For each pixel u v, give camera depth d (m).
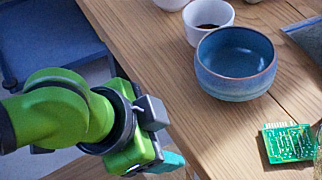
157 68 0.903
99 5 1.031
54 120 0.469
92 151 0.550
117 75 1.312
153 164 0.600
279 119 0.811
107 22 0.994
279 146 0.766
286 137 0.776
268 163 0.758
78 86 0.484
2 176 1.906
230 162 0.763
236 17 0.979
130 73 0.926
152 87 0.874
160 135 1.984
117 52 0.953
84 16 2.262
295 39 0.929
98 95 0.535
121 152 0.562
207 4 0.922
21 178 1.894
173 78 0.884
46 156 1.953
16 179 1.893
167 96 0.858
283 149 0.762
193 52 0.924
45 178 0.969
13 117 0.453
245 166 0.757
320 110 0.817
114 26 0.985
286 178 0.739
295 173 0.744
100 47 2.122
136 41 0.953
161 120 0.574
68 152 1.959
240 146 0.781
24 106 0.460
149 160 0.568
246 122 0.811
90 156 0.995
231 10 0.891
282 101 0.835
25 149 1.981
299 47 0.915
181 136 0.801
